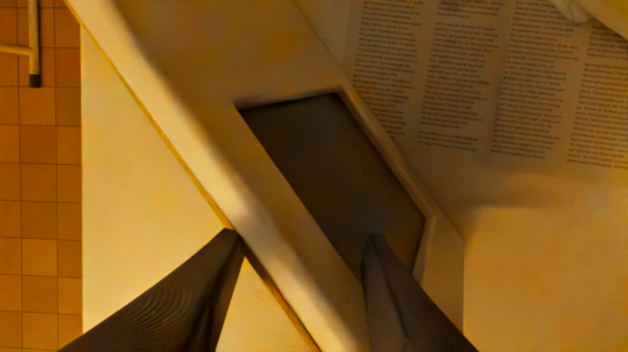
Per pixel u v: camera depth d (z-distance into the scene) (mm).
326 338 130
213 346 103
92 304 347
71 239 1260
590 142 307
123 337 76
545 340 319
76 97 1233
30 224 1268
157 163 335
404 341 95
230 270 112
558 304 317
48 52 1232
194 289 96
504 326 321
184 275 101
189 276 101
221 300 103
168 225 338
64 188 1252
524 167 312
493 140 313
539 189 313
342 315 132
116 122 336
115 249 342
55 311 1277
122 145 337
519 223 316
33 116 1247
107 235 342
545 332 319
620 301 313
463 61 311
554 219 313
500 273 319
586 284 314
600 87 305
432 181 319
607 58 303
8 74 1246
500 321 321
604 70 304
